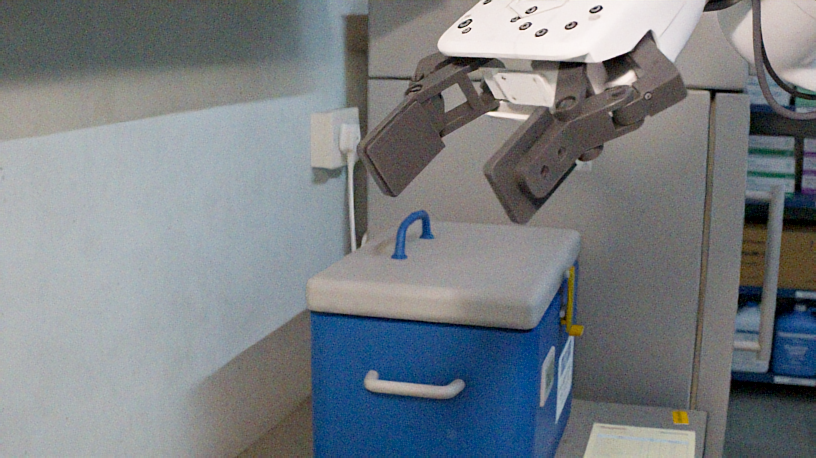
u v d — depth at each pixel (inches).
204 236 49.05
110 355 41.84
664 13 17.38
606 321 61.74
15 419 35.88
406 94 19.25
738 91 59.66
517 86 18.31
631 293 60.92
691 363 60.53
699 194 58.51
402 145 18.63
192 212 47.78
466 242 53.14
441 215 63.88
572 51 16.43
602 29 16.49
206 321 49.77
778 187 58.00
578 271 61.74
